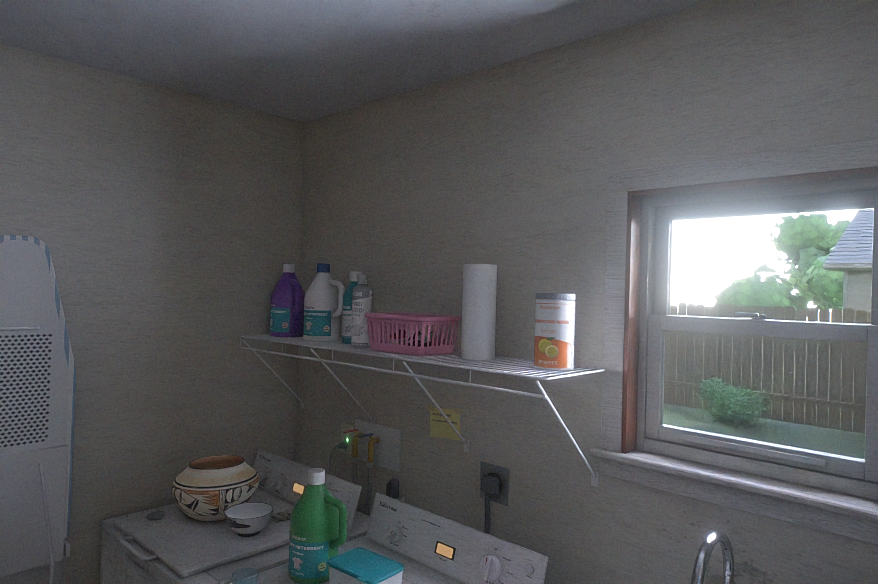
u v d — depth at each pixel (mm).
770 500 1375
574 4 1526
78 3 1598
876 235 1342
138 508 2202
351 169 2441
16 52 1915
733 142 1449
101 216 2096
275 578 1693
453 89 2069
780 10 1387
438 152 2112
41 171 1967
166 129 2248
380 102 2327
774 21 1394
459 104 2049
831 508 1280
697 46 1511
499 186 1926
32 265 1886
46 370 1928
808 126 1344
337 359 2483
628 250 1626
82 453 2068
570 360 1590
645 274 1658
